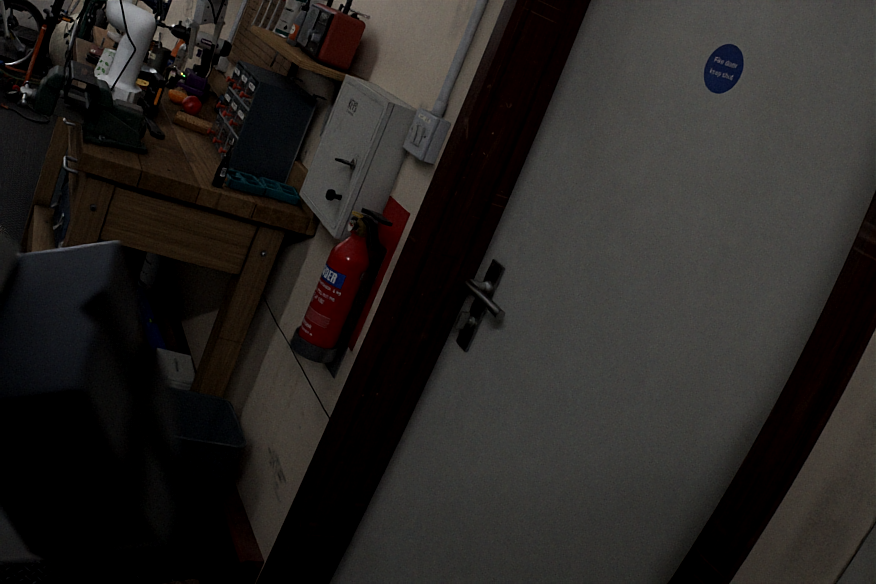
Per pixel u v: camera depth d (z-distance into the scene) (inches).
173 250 73.91
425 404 60.15
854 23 37.53
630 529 39.52
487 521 49.53
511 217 58.56
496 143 58.43
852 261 29.31
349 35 75.28
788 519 27.94
